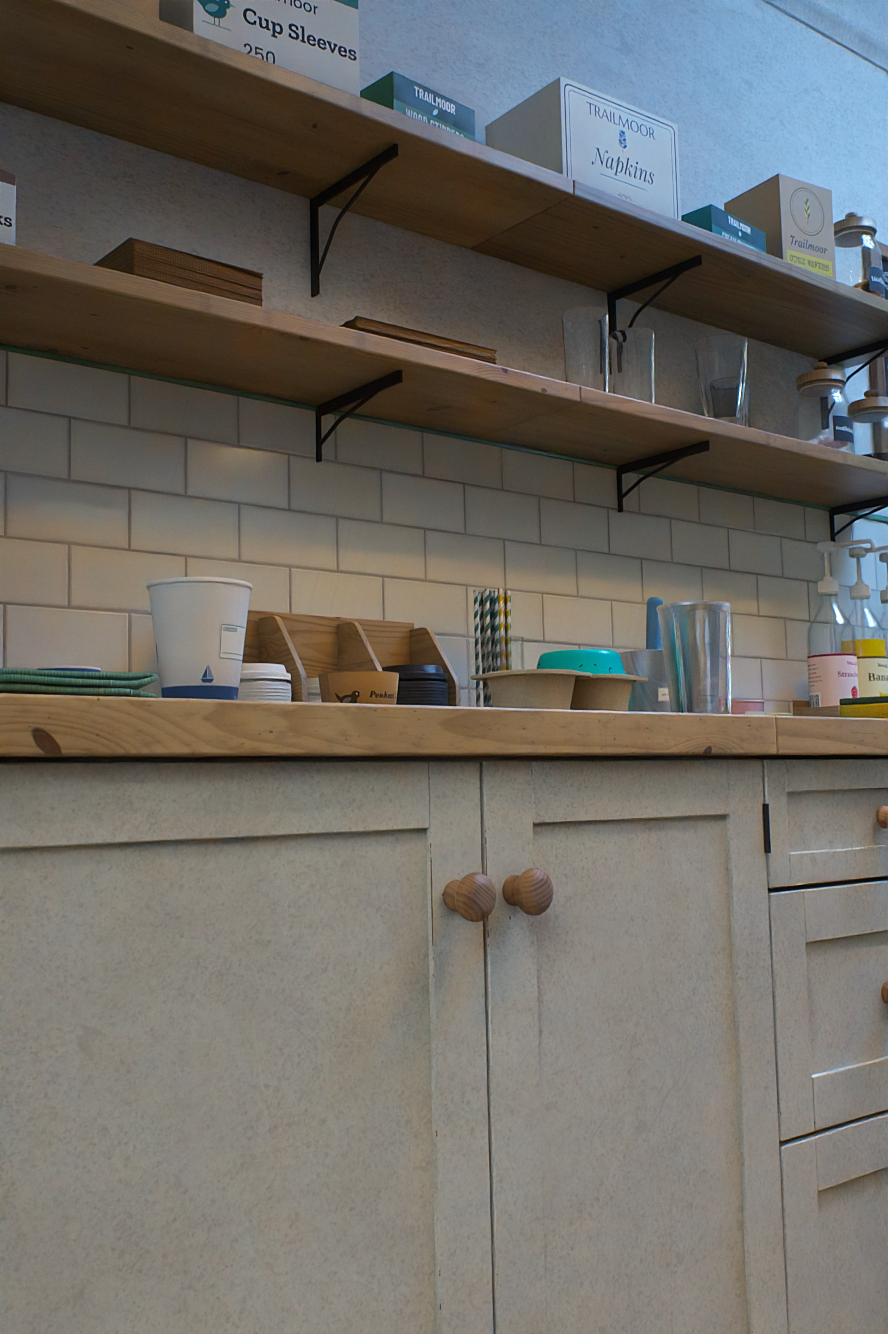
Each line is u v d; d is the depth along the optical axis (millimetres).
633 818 1204
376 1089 1006
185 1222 897
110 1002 877
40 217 1526
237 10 1502
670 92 2286
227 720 925
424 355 1582
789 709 2333
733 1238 1247
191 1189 902
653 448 1996
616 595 2076
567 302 2075
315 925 984
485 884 1039
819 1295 1312
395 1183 1009
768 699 2298
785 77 2513
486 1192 1057
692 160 2309
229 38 1493
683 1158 1214
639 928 1204
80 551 1513
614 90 2192
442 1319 1018
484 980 1076
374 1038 1009
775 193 2188
